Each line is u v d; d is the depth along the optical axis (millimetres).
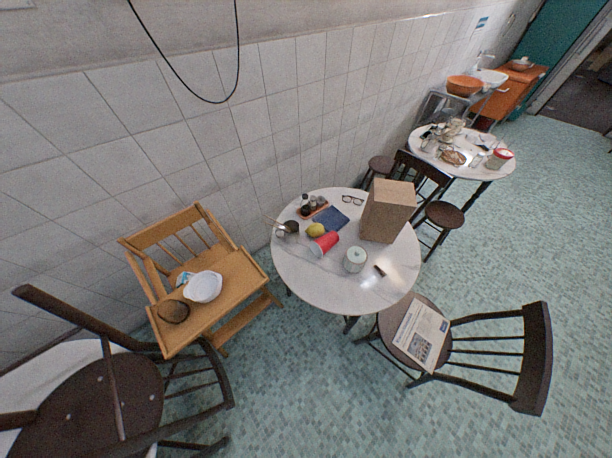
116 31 577
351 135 1640
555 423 1126
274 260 918
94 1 525
